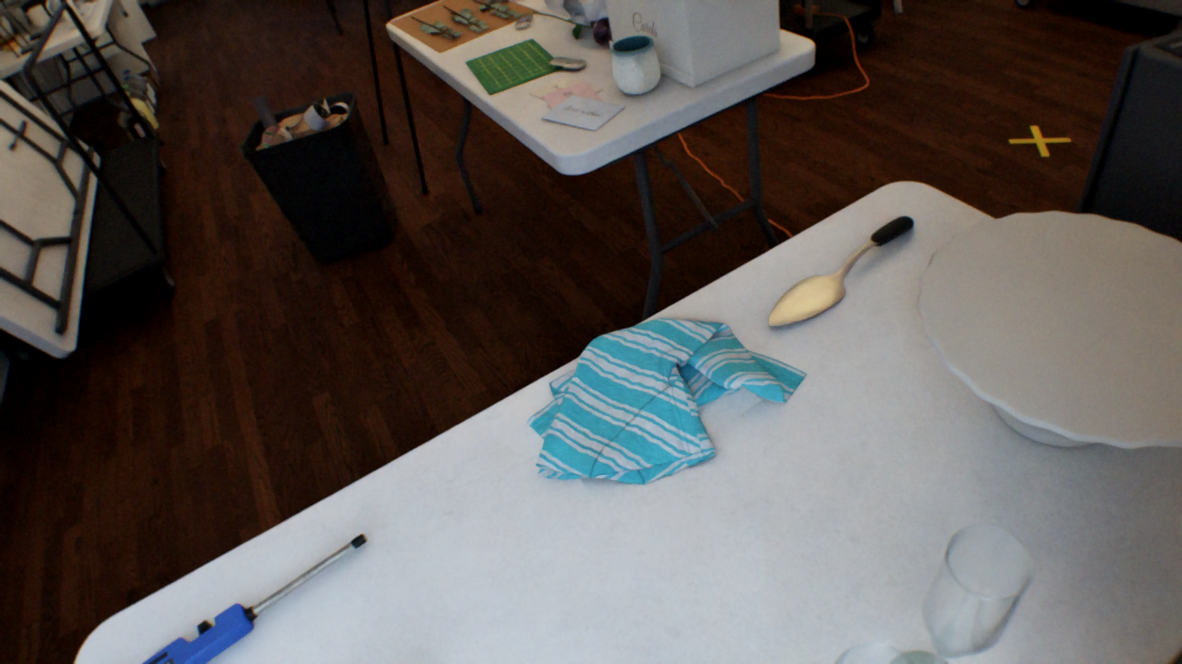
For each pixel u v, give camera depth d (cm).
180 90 451.2
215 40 530.5
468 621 61.9
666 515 66.0
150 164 305.0
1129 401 50.3
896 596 55.8
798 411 71.6
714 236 215.2
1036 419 51.1
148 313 250.7
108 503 183.2
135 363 229.1
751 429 71.2
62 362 239.5
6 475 200.3
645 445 70.8
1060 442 61.9
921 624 53.7
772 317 80.8
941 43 281.6
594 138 122.2
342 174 224.3
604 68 143.6
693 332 79.2
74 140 207.1
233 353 221.4
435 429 180.1
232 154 344.6
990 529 58.1
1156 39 75.1
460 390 188.6
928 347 74.1
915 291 80.5
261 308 236.8
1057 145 215.7
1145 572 52.3
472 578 65.1
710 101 127.0
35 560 172.8
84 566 168.3
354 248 245.9
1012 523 58.0
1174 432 47.6
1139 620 49.8
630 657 56.8
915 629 53.6
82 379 228.9
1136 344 53.9
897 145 232.4
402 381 195.7
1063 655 49.5
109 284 232.3
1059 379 53.2
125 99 314.6
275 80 417.0
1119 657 48.3
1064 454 61.5
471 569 65.8
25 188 241.9
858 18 272.2
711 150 252.1
